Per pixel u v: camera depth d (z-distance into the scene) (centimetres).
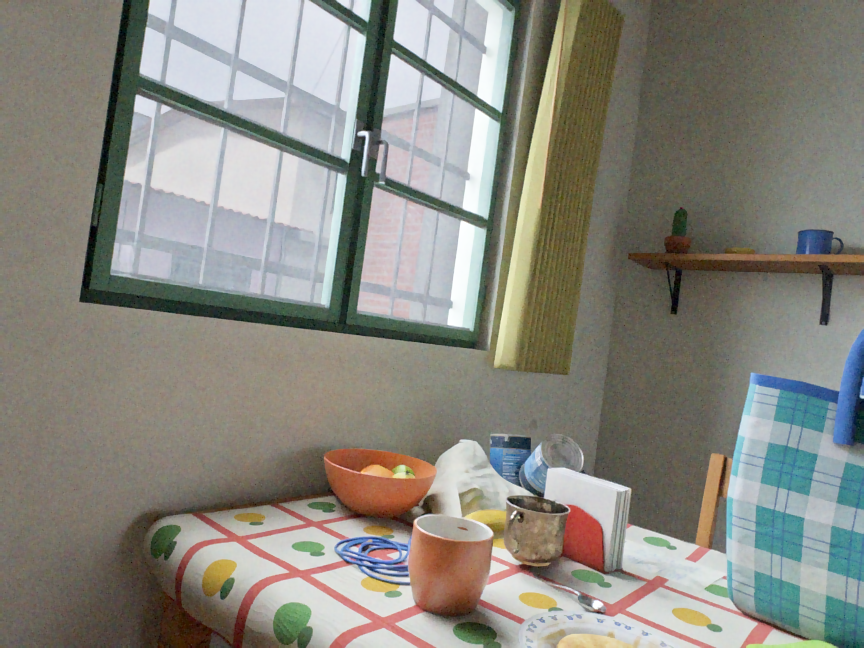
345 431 121.2
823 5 182.3
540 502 93.0
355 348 121.4
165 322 91.2
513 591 78.3
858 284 169.4
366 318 126.7
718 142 197.8
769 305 183.2
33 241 77.2
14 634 79.3
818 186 178.2
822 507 74.7
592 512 91.9
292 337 109.4
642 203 212.3
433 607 68.6
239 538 83.9
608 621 68.9
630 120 212.2
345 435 121.3
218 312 103.3
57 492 81.8
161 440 92.3
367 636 61.4
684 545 107.7
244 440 103.5
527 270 153.4
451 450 122.8
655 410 201.8
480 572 68.9
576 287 174.5
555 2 168.0
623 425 208.3
